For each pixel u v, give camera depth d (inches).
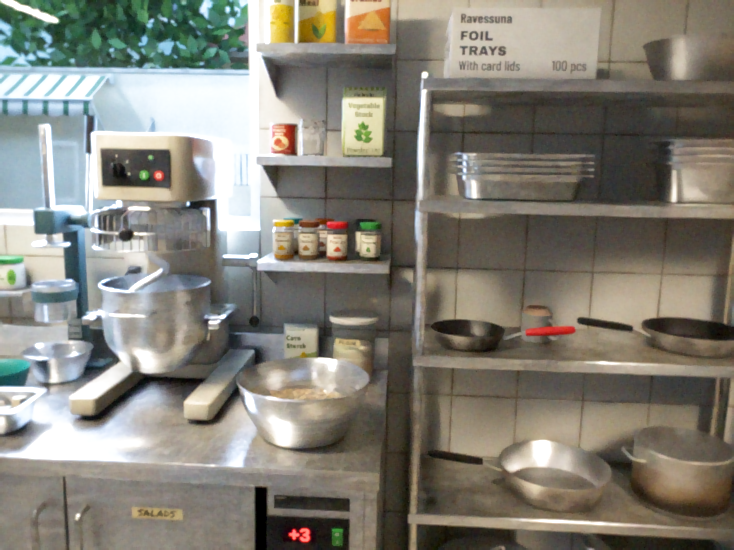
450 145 73.93
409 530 65.37
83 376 73.39
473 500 67.79
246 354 75.14
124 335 59.42
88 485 53.76
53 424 59.85
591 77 58.55
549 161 59.89
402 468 80.71
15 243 78.92
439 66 72.59
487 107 73.01
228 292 78.33
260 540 53.65
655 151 72.71
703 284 74.80
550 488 64.63
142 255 77.89
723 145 61.19
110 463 52.80
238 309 68.82
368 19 66.00
